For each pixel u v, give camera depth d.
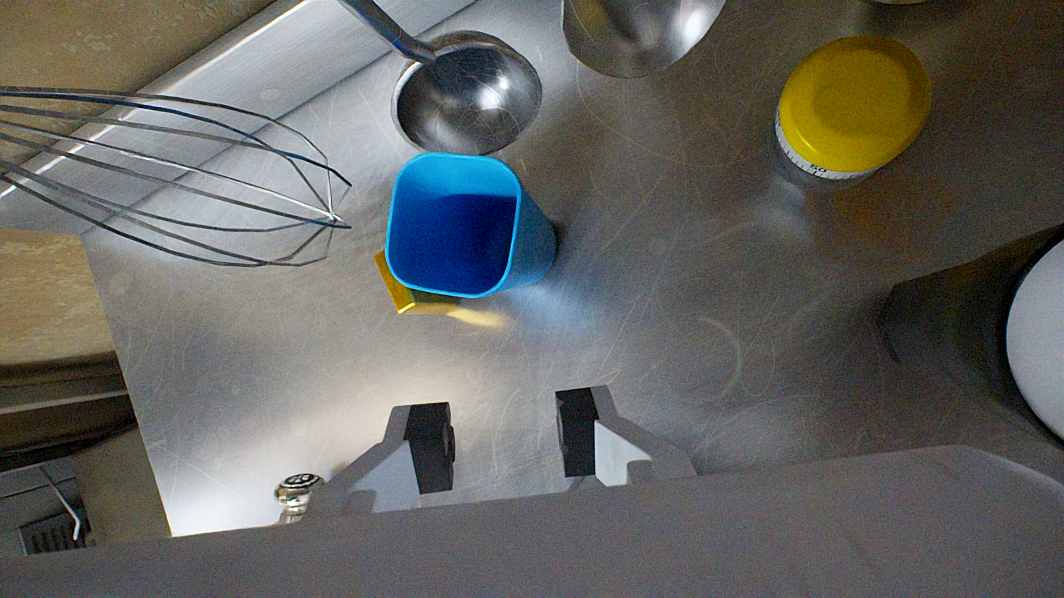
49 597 0.080
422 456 0.128
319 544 0.087
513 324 0.335
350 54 0.345
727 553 0.082
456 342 0.345
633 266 0.316
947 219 0.274
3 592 0.082
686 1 0.196
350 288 0.365
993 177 0.269
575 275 0.325
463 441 0.343
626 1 0.193
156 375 0.409
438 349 0.348
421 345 0.351
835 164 0.238
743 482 0.095
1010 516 0.086
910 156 0.278
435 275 0.271
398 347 0.356
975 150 0.271
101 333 0.703
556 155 0.328
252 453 0.386
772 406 0.296
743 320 0.300
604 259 0.320
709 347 0.304
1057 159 0.262
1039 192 0.264
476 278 0.305
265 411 0.383
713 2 0.190
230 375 0.391
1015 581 0.076
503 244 0.333
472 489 0.342
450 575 0.080
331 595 0.078
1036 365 0.146
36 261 0.478
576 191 0.324
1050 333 0.144
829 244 0.288
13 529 1.171
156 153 0.367
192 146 0.374
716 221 0.303
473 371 0.342
